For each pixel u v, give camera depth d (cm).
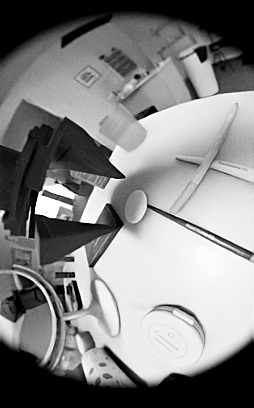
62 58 53.8
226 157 7.0
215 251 5.9
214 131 8.3
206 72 43.8
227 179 6.6
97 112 132.2
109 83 113.6
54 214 498.6
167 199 11.5
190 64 43.7
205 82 55.4
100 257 17.9
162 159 14.1
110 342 7.4
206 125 9.3
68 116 112.9
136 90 87.5
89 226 9.0
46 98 81.4
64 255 5.5
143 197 13.4
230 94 6.1
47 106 88.6
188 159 9.7
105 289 12.9
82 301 17.9
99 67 89.0
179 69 96.0
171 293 6.9
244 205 5.0
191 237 8.0
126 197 18.1
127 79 121.6
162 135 15.8
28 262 152.1
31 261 157.9
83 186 413.8
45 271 136.8
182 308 5.4
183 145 11.7
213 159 7.4
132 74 118.9
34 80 55.5
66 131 5.2
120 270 13.1
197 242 7.4
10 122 68.5
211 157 6.9
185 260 7.5
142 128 22.8
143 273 10.2
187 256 7.5
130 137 26.4
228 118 6.0
